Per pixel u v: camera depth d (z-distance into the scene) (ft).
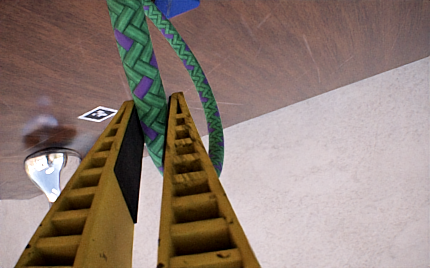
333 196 2.371
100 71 1.220
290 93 2.069
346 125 2.377
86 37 0.984
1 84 1.068
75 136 1.850
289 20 1.193
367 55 1.712
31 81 1.128
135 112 0.384
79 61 1.107
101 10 0.880
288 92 2.040
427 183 2.089
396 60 1.892
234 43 1.278
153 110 0.372
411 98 2.187
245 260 0.177
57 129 1.668
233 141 2.731
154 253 2.948
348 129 2.368
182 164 0.276
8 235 3.961
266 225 2.557
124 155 0.310
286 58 1.531
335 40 1.446
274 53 1.449
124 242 0.275
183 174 0.256
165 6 0.919
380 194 2.230
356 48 1.586
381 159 2.250
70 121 1.614
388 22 1.353
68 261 0.213
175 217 0.233
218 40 1.226
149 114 0.374
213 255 0.184
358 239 2.262
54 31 0.899
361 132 2.327
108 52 1.108
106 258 0.226
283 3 1.072
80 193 0.252
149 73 0.351
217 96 1.813
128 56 0.339
